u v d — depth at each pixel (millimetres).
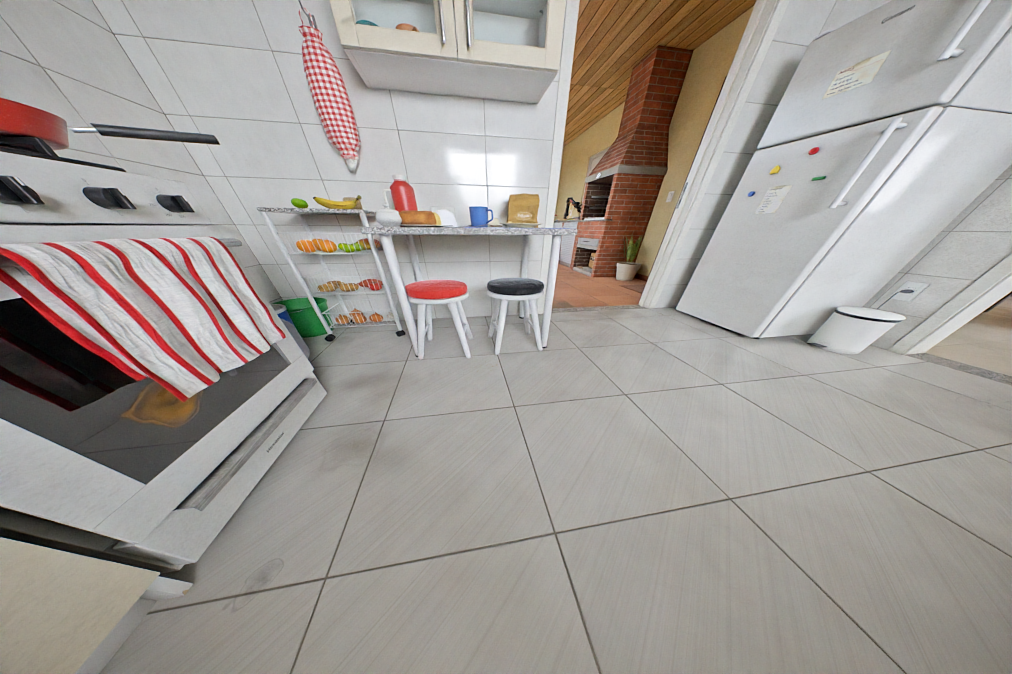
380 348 1353
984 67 778
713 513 582
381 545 518
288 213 1169
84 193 365
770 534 542
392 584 462
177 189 492
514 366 1188
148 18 864
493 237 1512
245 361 511
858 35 959
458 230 888
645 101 2412
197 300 425
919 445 772
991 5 726
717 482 653
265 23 909
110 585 349
